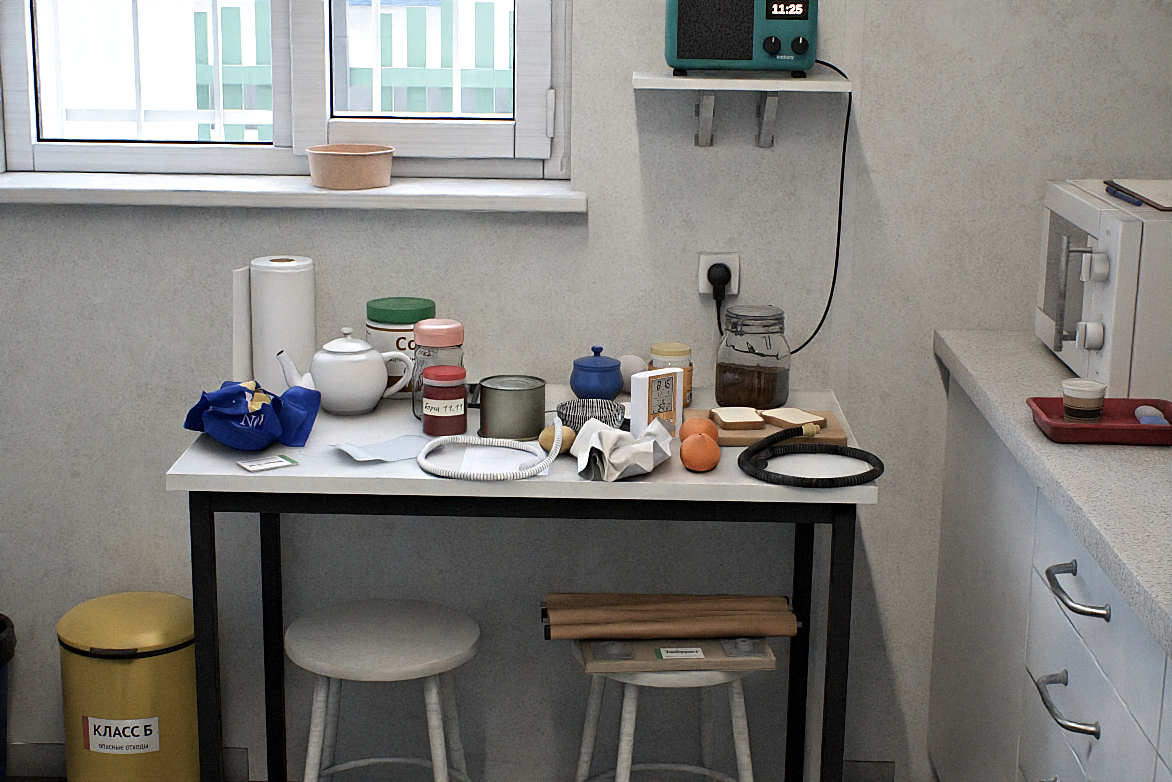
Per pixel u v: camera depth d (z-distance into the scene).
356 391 2.901
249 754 3.335
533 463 2.632
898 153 3.058
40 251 3.125
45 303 3.146
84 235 3.117
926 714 3.292
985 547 2.803
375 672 2.700
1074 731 2.141
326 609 2.931
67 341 3.161
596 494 2.592
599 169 3.074
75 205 3.105
